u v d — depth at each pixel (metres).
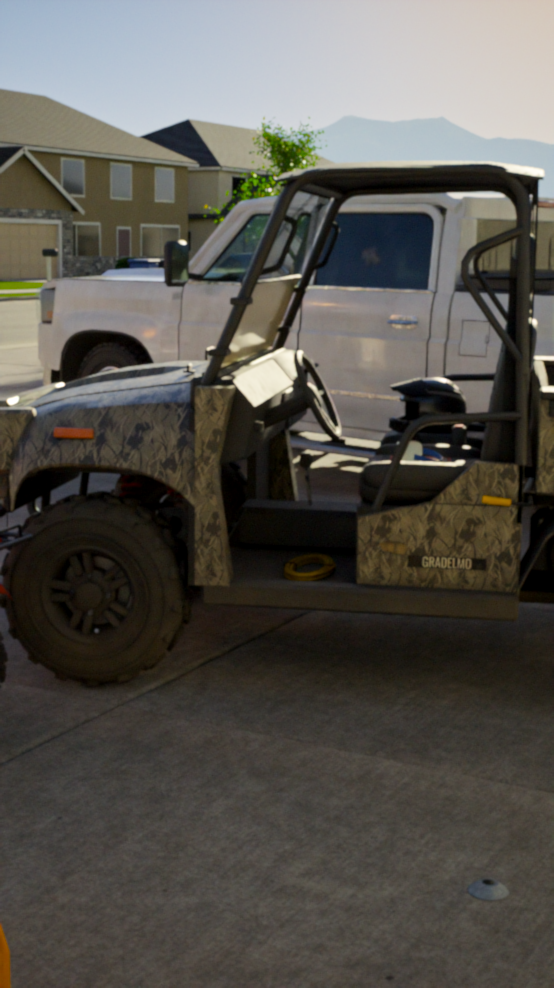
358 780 4.028
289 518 5.268
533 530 5.244
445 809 3.827
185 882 3.370
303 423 8.754
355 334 8.299
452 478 4.604
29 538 4.200
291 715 4.578
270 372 5.221
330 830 3.681
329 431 4.793
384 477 4.521
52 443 4.688
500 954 3.045
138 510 4.744
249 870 3.439
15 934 3.107
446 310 7.836
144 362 9.762
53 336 10.319
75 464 4.659
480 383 7.694
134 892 3.315
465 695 4.804
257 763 4.150
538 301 7.429
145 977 2.932
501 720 4.554
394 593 4.548
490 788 3.980
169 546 4.730
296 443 8.619
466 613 4.515
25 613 4.778
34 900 3.268
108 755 4.200
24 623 4.780
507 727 4.489
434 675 5.024
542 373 5.083
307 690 4.837
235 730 4.430
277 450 6.049
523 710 4.656
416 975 2.953
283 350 5.908
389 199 8.219
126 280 9.782
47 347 10.400
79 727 4.439
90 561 4.752
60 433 4.674
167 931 3.129
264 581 4.651
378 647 5.367
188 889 3.334
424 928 3.157
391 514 4.587
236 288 8.998
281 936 3.113
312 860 3.500
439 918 3.205
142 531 4.673
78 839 3.606
